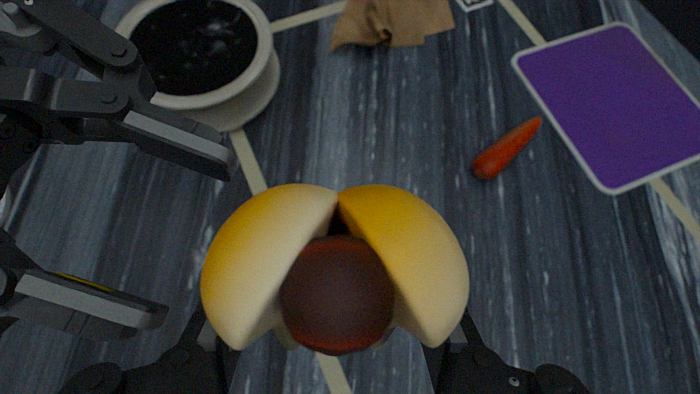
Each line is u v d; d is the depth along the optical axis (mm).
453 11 662
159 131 122
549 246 502
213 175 140
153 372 92
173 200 500
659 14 672
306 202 77
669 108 600
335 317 59
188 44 510
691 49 648
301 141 545
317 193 81
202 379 85
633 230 517
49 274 104
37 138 129
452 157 547
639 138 574
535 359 446
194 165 136
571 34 655
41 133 135
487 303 469
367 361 436
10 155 121
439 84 598
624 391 438
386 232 71
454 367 98
